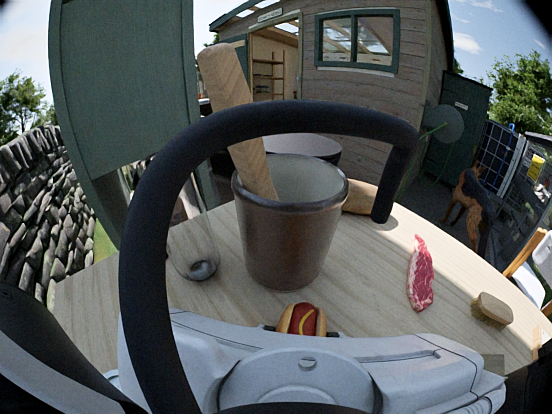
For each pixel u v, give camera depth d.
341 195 0.130
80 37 0.205
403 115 1.172
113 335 0.137
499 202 1.323
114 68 0.357
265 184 0.131
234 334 0.094
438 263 0.207
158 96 0.514
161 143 0.616
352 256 0.234
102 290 0.180
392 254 0.232
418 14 0.540
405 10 0.591
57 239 0.733
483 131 1.347
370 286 0.195
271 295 0.195
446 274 0.189
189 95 0.572
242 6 1.541
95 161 0.475
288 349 0.055
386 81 1.132
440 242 0.241
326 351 0.052
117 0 0.194
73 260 0.837
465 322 0.125
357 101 1.447
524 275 0.347
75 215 1.080
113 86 0.391
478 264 0.188
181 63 0.491
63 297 0.155
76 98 0.322
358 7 0.850
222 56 0.068
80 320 0.138
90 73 0.310
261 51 2.995
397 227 0.277
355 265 0.222
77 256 0.903
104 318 0.150
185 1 0.327
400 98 1.117
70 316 0.137
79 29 0.183
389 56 2.344
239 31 2.028
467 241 1.183
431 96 1.111
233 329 0.103
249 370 0.054
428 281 0.178
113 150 0.505
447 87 1.405
